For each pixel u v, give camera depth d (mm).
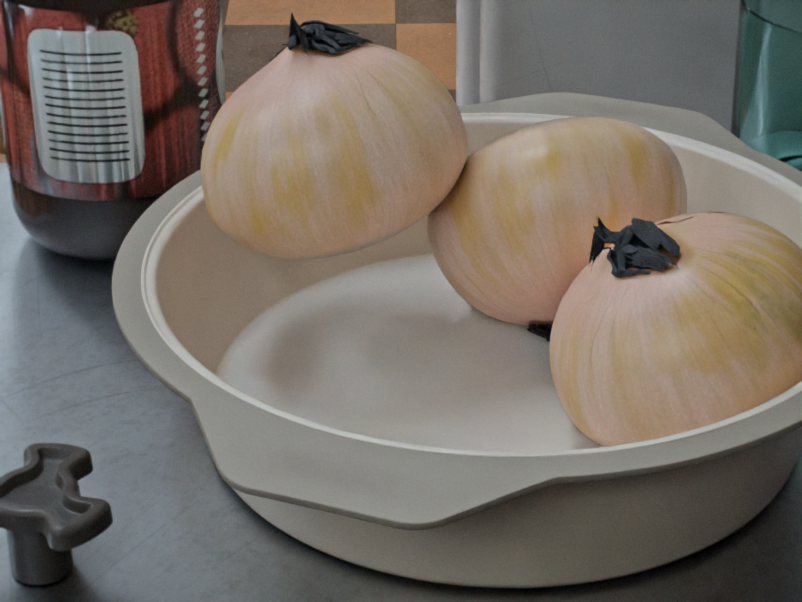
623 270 576
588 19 881
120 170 712
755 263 571
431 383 643
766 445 561
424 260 719
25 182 728
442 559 556
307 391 639
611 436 581
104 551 582
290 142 599
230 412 541
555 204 617
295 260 697
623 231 579
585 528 547
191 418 647
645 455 521
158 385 665
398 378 646
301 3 3585
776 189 669
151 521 596
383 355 659
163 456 627
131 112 703
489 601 560
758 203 676
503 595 563
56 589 566
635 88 897
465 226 632
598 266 591
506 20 880
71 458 575
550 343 604
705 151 693
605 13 879
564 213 617
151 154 713
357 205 601
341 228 605
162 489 611
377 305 690
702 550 582
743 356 560
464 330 674
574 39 885
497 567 556
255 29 3471
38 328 700
